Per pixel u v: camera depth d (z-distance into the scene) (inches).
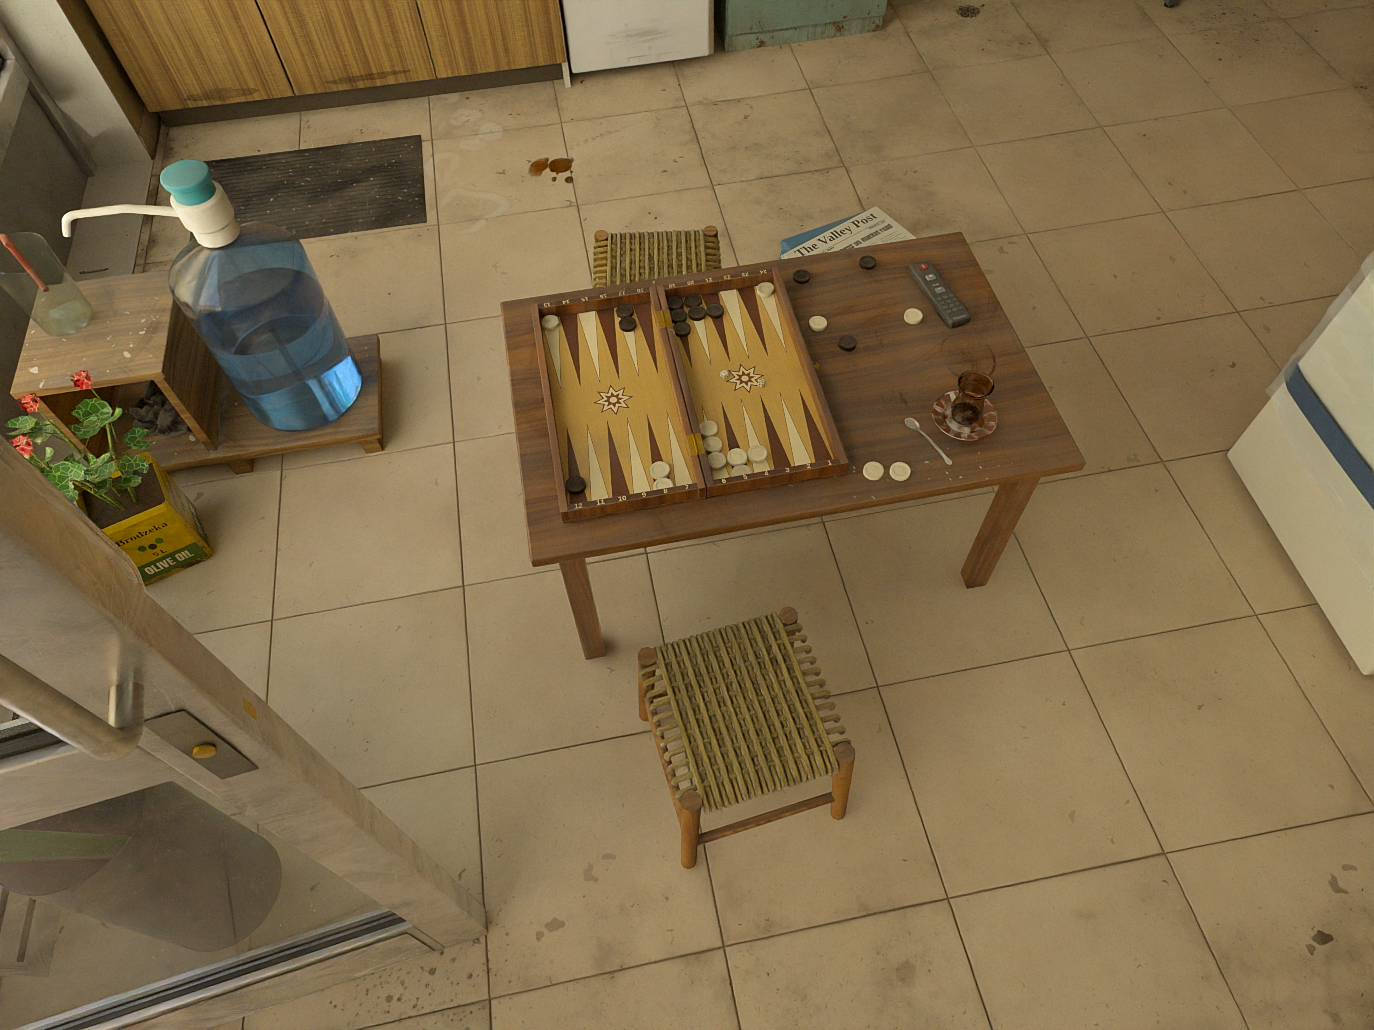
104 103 105.38
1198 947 62.16
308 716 72.39
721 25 121.60
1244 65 117.24
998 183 106.09
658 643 75.13
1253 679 72.41
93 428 69.48
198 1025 58.52
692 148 111.03
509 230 103.60
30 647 23.57
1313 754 69.11
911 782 68.48
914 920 63.31
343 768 70.04
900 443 62.17
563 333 68.18
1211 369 89.95
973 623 75.52
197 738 29.61
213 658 29.10
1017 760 69.23
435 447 86.83
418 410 89.37
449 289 98.54
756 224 103.24
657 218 104.18
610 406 64.21
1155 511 81.11
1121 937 62.54
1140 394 88.44
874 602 76.78
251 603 78.05
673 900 64.33
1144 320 93.73
